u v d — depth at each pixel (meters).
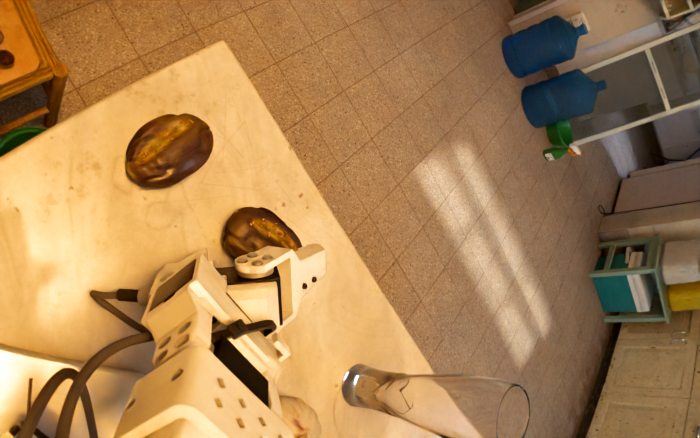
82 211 0.271
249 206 0.350
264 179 0.363
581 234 2.774
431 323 1.702
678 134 4.283
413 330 1.635
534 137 2.541
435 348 1.694
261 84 1.406
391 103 1.776
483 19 2.422
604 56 2.525
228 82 0.357
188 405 0.106
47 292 0.248
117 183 0.289
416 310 1.662
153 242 0.298
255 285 0.223
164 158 0.291
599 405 2.398
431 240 1.781
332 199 1.504
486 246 2.021
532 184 2.418
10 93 0.676
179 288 0.175
